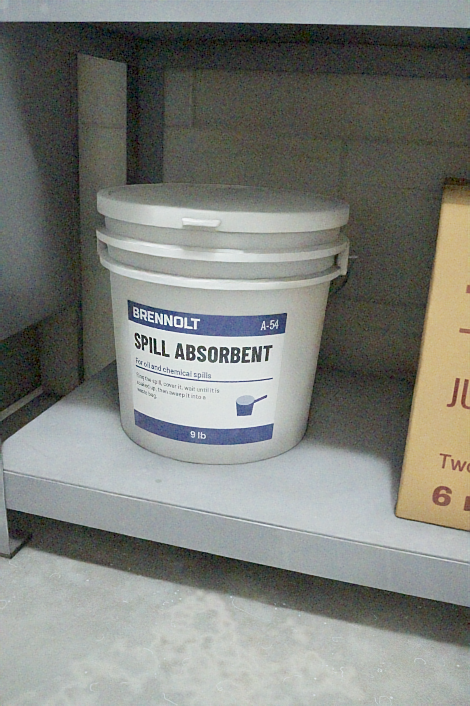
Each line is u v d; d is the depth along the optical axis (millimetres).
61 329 990
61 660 525
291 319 606
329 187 842
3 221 768
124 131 891
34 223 832
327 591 622
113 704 487
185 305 580
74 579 620
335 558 543
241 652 544
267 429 640
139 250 569
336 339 901
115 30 760
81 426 705
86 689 499
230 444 632
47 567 634
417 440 540
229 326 584
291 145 838
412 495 556
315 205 641
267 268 571
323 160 833
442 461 539
